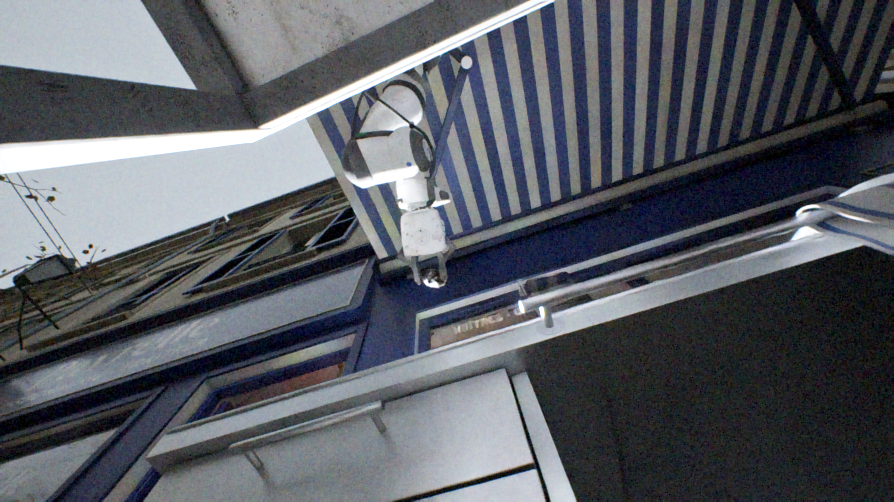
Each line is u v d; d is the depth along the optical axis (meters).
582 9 1.732
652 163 2.276
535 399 0.401
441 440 0.371
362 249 2.925
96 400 2.203
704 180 2.245
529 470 0.320
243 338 2.192
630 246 1.799
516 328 0.464
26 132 0.138
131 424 1.817
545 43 1.796
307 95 0.314
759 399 0.488
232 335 2.306
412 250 0.785
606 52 1.852
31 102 0.144
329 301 2.291
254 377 1.994
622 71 1.919
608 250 1.810
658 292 0.439
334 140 1.969
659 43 1.858
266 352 2.065
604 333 0.429
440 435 0.377
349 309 2.042
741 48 1.924
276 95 0.312
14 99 0.138
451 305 1.884
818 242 0.426
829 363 0.467
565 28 1.771
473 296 1.869
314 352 1.961
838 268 0.409
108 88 0.182
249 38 0.322
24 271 4.479
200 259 5.987
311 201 8.313
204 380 1.990
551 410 0.476
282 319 2.274
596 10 1.739
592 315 0.440
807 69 2.041
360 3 0.316
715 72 1.983
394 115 0.816
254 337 2.160
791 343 0.450
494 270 2.062
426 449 0.367
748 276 0.412
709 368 0.460
